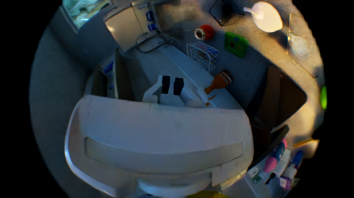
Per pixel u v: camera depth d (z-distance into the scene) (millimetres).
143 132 50
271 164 116
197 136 57
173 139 52
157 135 51
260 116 102
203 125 63
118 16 501
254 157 101
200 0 202
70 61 588
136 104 61
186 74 603
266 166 131
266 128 87
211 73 554
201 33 303
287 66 91
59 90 338
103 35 908
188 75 596
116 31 637
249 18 122
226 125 68
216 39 325
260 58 185
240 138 62
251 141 61
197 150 51
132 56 904
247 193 147
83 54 819
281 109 154
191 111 68
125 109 55
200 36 310
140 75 706
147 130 52
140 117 55
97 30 743
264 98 116
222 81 376
